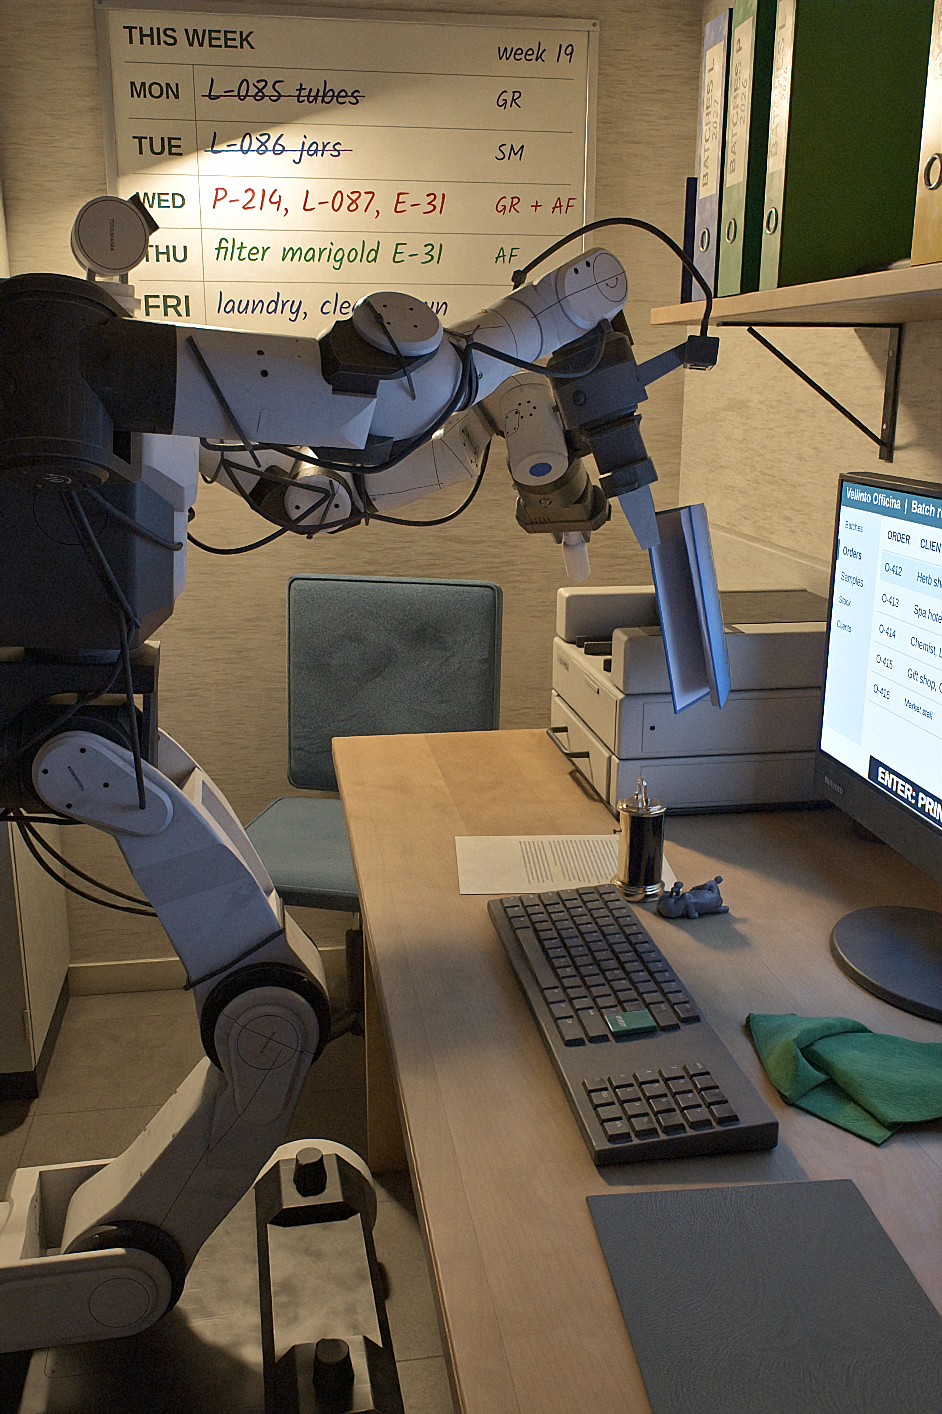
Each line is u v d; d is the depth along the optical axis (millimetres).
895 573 1183
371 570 2479
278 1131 1359
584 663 1652
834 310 1306
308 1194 1650
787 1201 819
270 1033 1312
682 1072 931
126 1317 1370
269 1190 1682
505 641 2561
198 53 2179
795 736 1527
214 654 2474
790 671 1504
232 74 2196
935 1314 721
